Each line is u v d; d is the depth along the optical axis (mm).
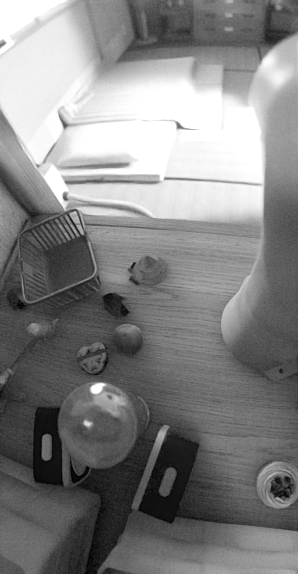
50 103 1755
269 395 373
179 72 2120
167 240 515
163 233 524
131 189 1651
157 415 384
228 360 405
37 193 573
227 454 346
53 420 320
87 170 1686
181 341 429
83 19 1830
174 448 289
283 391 372
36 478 290
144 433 375
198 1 2251
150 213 1495
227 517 307
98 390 263
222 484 329
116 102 1939
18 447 384
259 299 251
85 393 261
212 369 403
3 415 411
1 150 438
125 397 263
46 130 1789
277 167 153
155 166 1605
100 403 251
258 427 356
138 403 312
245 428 358
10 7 1144
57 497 295
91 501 307
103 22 2167
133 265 495
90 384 273
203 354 415
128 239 529
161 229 529
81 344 449
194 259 489
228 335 400
